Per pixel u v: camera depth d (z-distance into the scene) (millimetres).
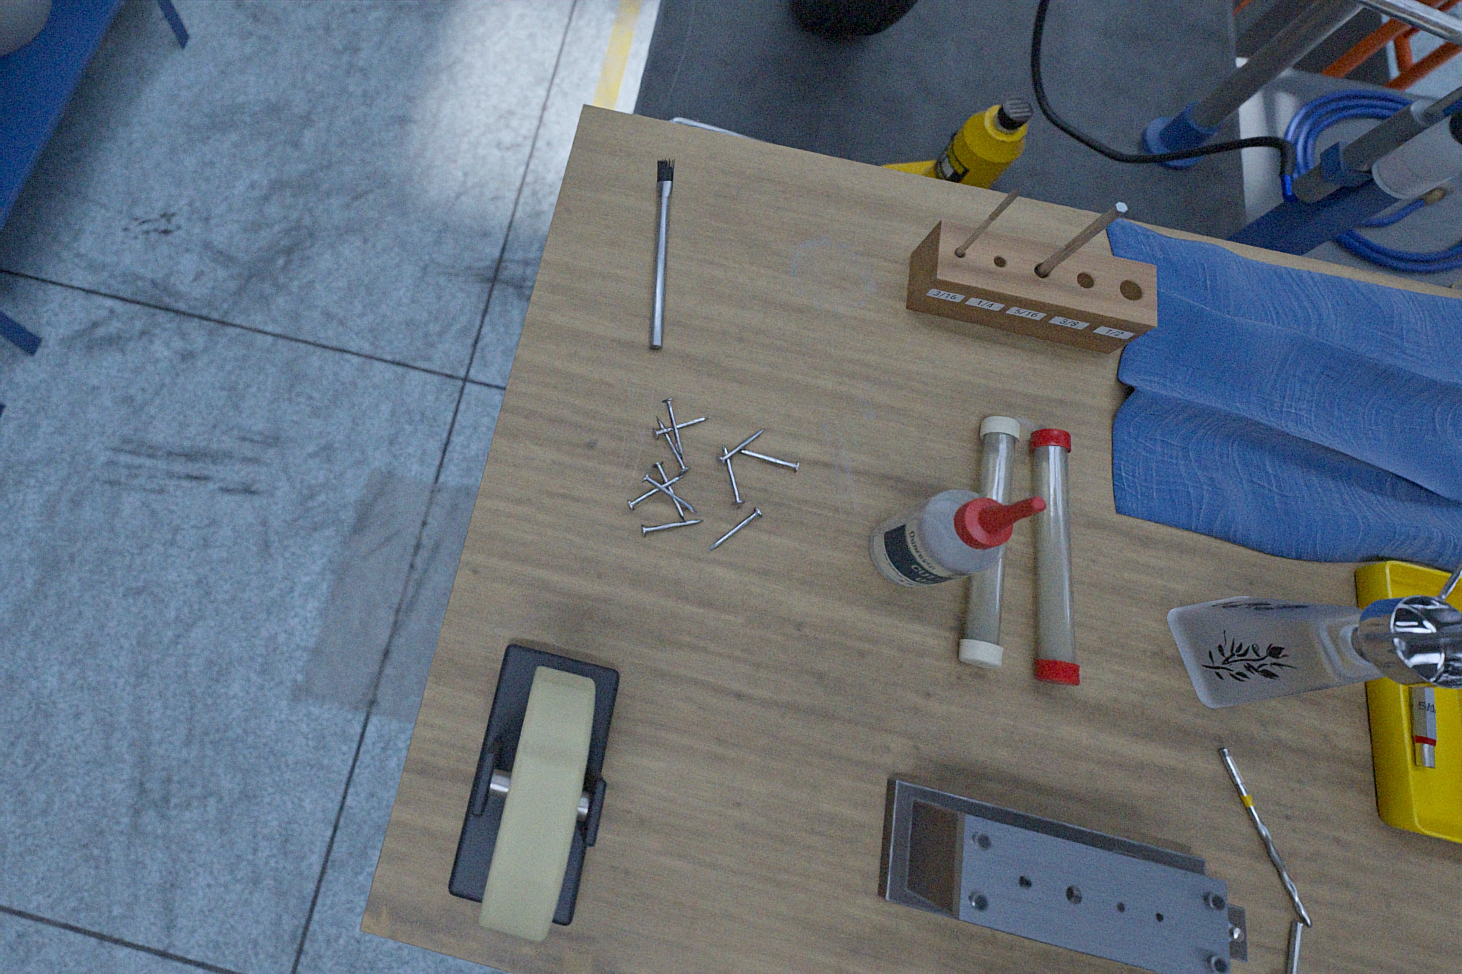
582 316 549
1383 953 434
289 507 1386
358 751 1261
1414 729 466
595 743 445
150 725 1267
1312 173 744
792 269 564
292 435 1428
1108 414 534
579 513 504
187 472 1402
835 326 551
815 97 1144
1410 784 443
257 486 1397
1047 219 583
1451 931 439
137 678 1289
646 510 505
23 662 1293
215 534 1368
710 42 1172
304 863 1209
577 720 346
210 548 1360
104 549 1355
